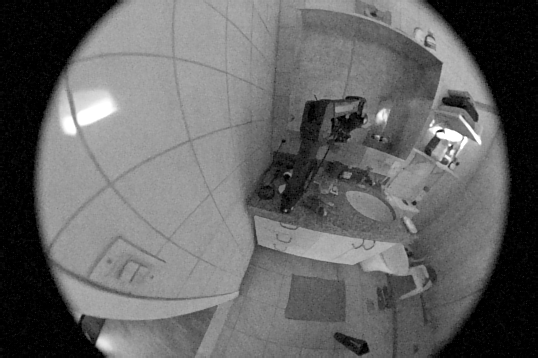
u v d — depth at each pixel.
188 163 0.186
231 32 0.137
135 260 0.085
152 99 0.087
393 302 0.461
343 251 0.661
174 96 0.116
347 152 0.689
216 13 0.076
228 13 0.093
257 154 0.569
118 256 0.061
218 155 0.273
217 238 0.340
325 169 0.808
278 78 0.529
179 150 0.160
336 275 0.839
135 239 0.095
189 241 0.214
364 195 0.692
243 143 0.392
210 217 0.288
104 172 0.053
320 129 0.249
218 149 0.267
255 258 0.994
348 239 0.546
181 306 0.154
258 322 0.540
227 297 0.463
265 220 0.649
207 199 0.265
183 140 0.162
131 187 0.091
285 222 0.510
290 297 0.706
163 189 0.143
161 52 0.060
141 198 0.107
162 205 0.144
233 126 0.305
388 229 0.393
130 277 0.067
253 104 0.381
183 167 0.177
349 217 0.468
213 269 0.330
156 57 0.059
